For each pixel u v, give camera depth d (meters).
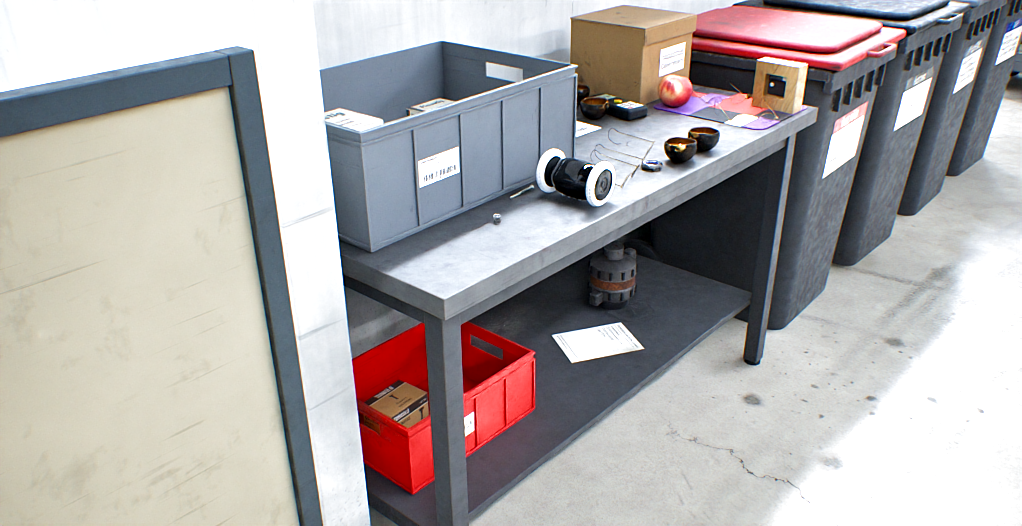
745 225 2.715
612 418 2.407
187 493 1.296
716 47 2.512
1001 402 2.456
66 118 0.987
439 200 1.608
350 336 2.270
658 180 1.815
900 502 2.095
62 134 1.001
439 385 1.502
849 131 2.648
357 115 1.714
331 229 1.389
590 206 1.692
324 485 1.560
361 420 2.034
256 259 1.262
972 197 3.828
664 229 2.924
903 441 2.304
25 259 1.012
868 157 3.001
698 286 2.631
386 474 1.850
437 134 1.551
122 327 1.133
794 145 2.498
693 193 1.990
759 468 2.212
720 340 2.771
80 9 1.510
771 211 2.405
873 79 2.609
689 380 2.570
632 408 2.448
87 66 1.574
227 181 1.185
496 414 1.956
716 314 2.477
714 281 2.659
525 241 1.549
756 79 2.258
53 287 1.047
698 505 2.092
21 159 0.975
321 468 1.541
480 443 1.941
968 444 2.290
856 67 2.454
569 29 2.572
